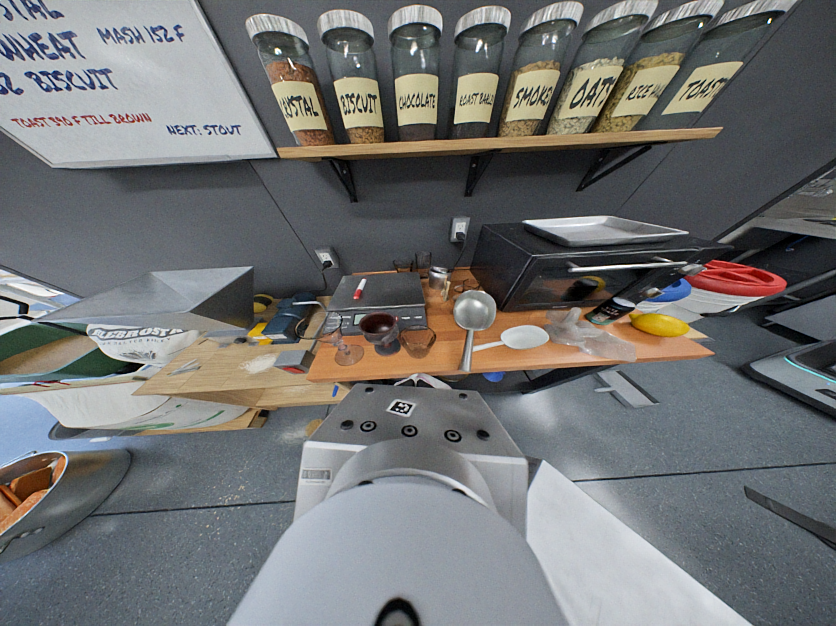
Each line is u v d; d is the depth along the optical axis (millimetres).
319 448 74
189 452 914
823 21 352
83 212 559
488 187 564
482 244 609
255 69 362
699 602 257
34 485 773
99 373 999
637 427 926
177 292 626
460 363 402
